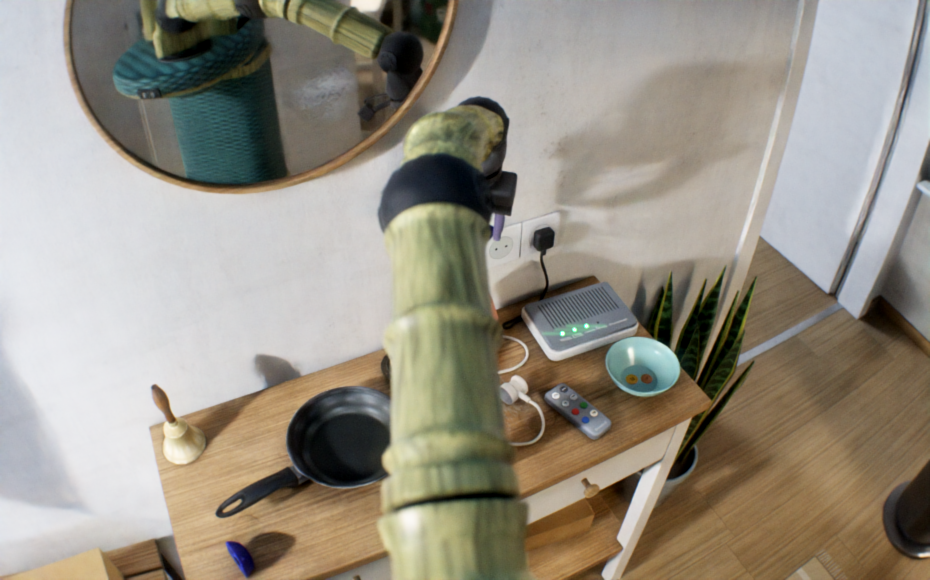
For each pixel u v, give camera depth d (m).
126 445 1.128
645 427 1.132
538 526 1.513
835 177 2.361
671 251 1.538
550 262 1.361
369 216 1.086
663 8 1.090
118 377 1.032
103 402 1.046
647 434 1.123
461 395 0.450
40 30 0.654
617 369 1.213
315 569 0.928
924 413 2.080
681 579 1.696
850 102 2.171
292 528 0.979
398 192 0.566
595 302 1.313
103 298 0.934
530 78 1.063
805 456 1.988
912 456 1.941
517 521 0.409
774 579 1.666
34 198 0.783
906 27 1.798
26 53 0.661
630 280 1.530
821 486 1.895
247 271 1.038
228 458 1.071
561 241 1.338
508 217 1.231
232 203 0.953
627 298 1.568
